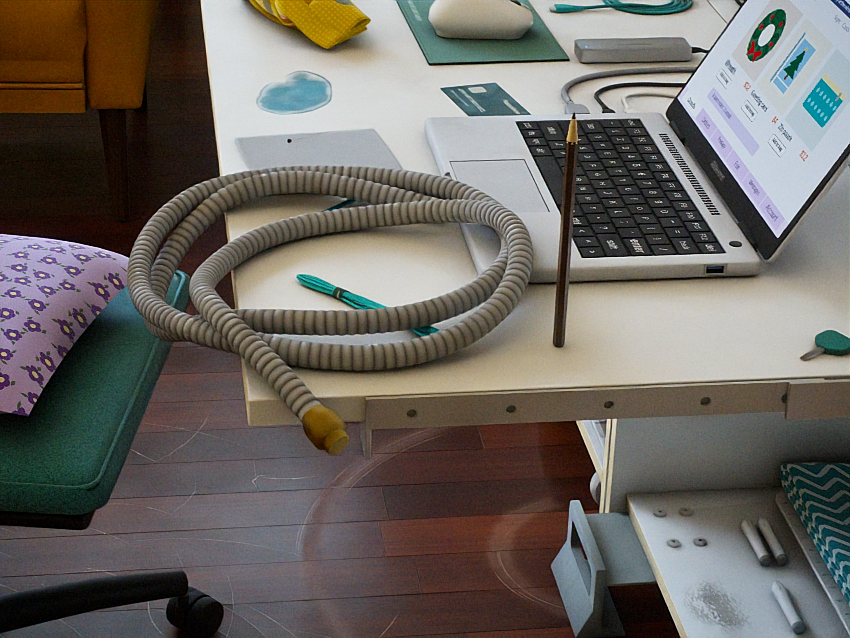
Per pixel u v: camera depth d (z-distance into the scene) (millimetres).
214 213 1487
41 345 1819
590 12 1965
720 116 1583
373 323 1296
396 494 2558
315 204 1516
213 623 2261
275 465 2614
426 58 1820
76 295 1904
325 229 1457
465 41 1865
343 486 2571
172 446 2650
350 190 1498
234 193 1491
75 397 1838
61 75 3152
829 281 1417
